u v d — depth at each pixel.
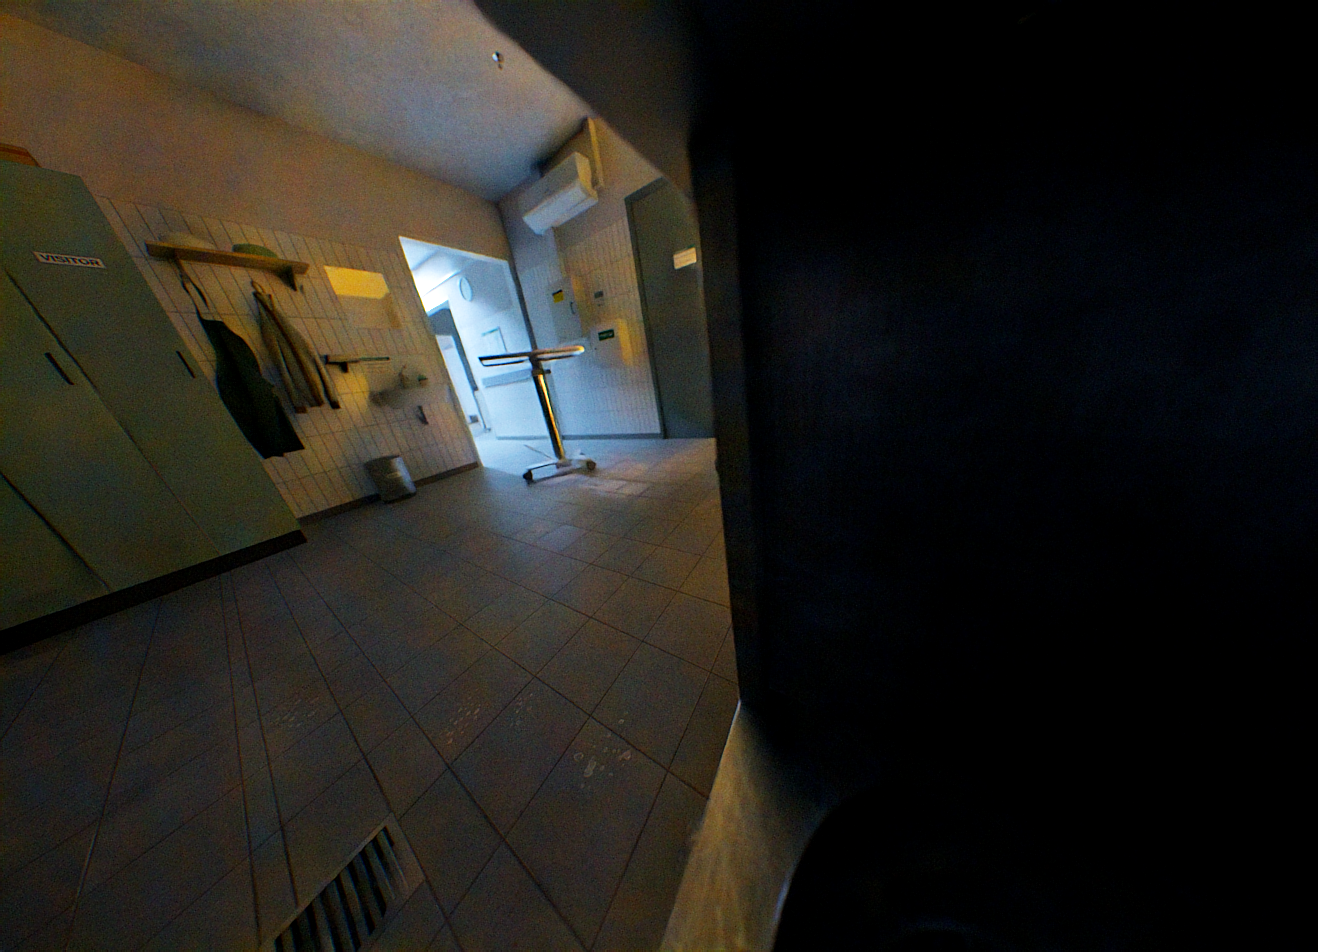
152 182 1.607
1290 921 0.218
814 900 0.217
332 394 2.113
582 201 2.506
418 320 2.618
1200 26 0.140
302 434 2.093
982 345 0.213
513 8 0.125
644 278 2.567
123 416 1.317
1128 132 0.158
